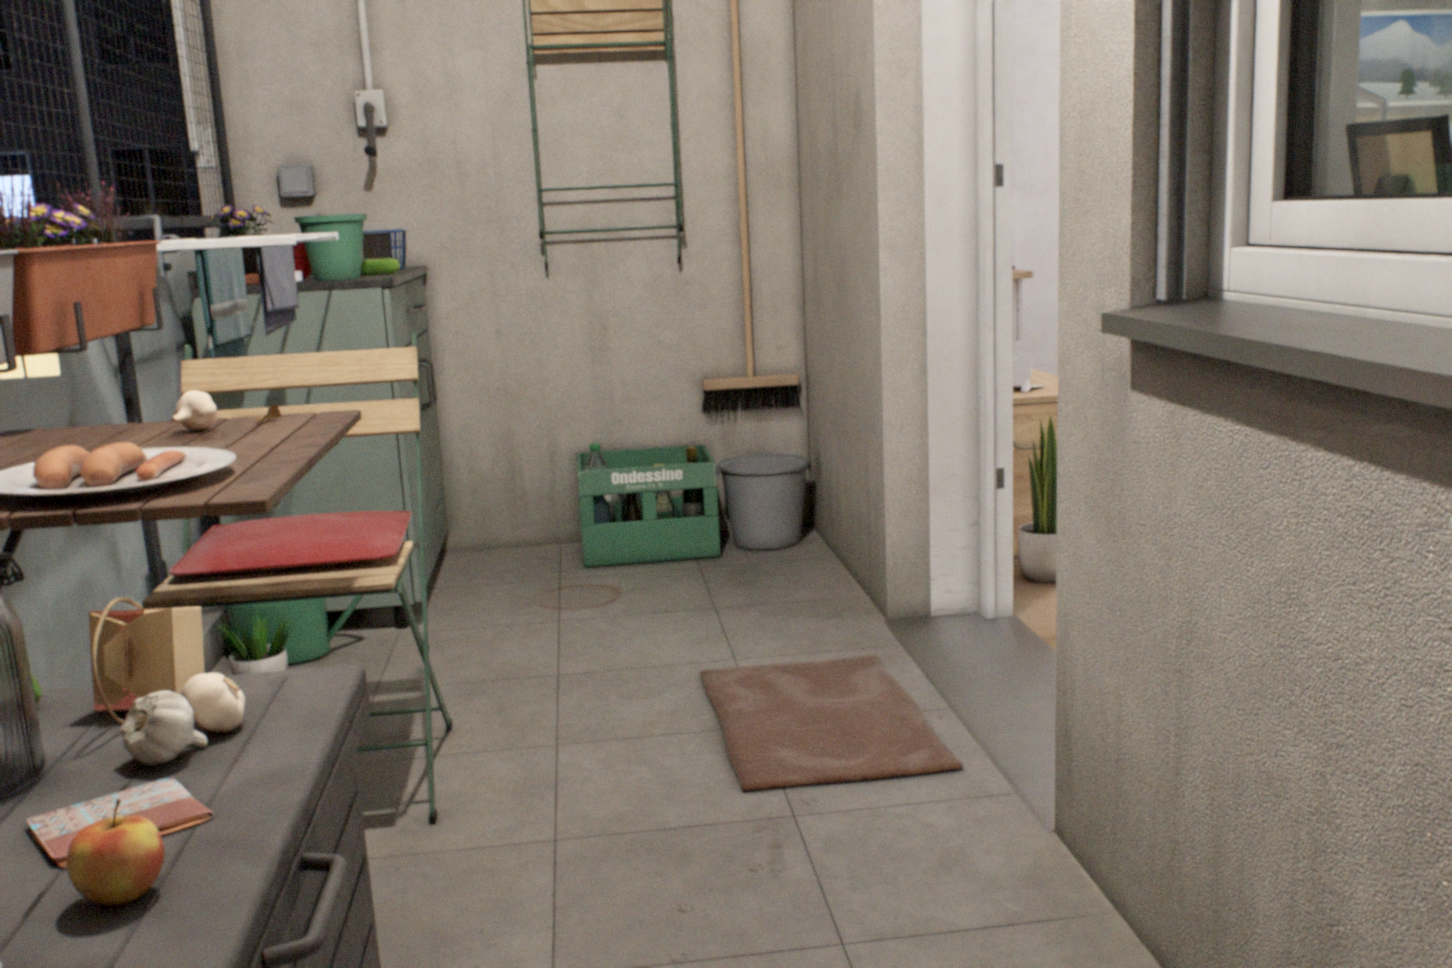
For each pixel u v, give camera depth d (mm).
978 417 3107
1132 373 1679
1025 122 5904
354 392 3149
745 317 3985
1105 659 1837
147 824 894
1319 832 1311
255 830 990
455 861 2096
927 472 3130
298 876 1004
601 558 3795
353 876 1281
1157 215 1653
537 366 3969
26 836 997
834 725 2555
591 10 3710
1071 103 1814
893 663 2903
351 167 3782
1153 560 1656
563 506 4069
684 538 3815
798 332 4050
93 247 2036
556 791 2335
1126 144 1646
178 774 1099
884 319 3039
